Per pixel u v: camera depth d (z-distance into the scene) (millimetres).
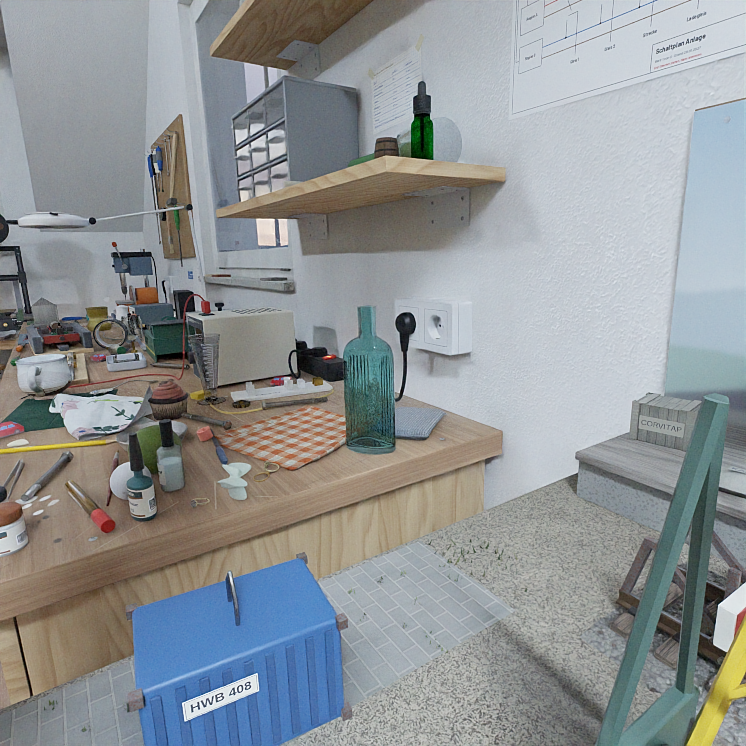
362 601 315
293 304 1350
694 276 498
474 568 346
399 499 690
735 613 225
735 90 452
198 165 1975
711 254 483
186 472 637
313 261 1212
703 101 474
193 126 1941
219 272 2040
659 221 524
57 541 486
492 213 714
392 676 258
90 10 2123
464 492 760
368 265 1008
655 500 382
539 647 276
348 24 945
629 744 140
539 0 602
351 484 615
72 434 766
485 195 720
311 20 933
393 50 846
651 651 267
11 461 689
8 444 744
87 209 2869
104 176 2749
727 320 479
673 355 527
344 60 974
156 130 2426
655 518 384
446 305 765
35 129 2413
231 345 1043
